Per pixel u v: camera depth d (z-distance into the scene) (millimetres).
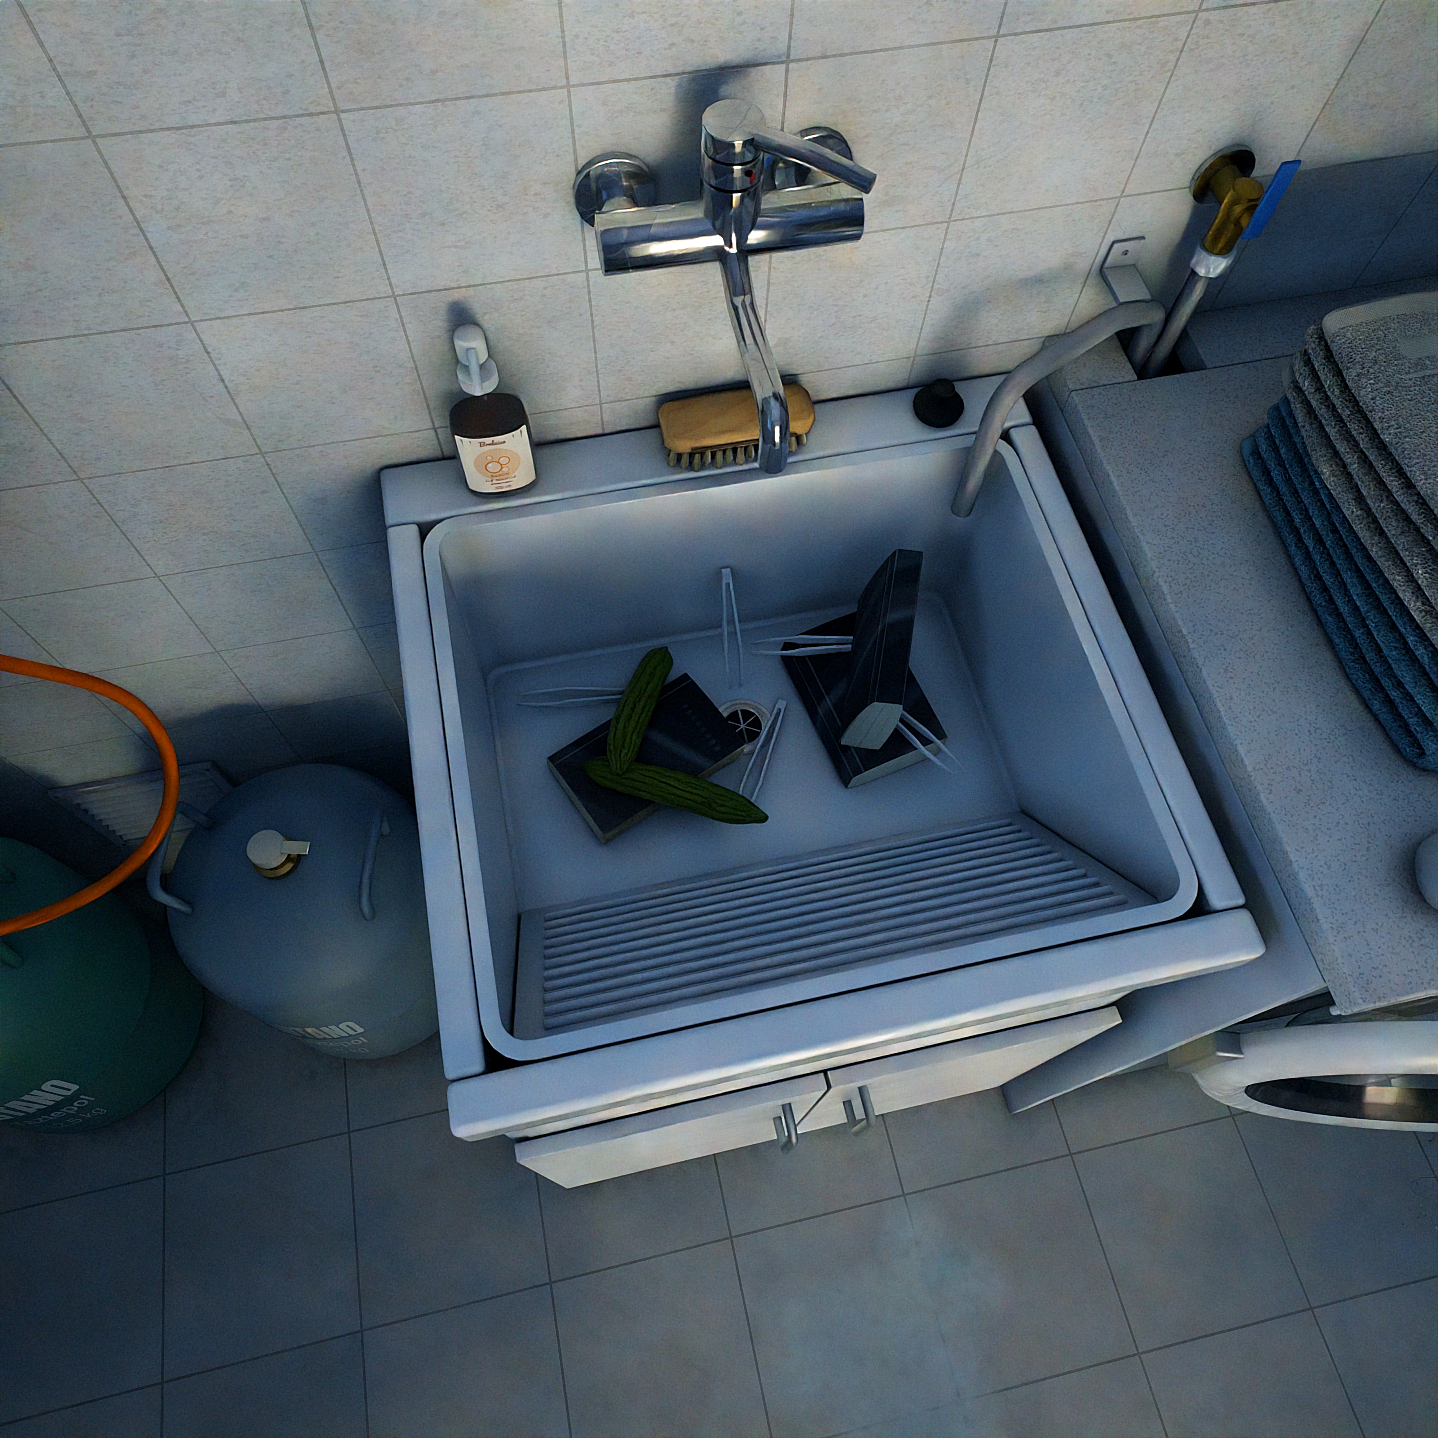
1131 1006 1133
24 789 1387
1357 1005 779
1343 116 894
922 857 1057
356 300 840
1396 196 988
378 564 1135
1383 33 833
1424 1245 1534
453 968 805
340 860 1218
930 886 989
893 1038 799
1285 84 854
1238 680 888
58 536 998
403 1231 1502
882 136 813
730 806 1060
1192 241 980
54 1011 1208
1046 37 772
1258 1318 1488
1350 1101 1327
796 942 907
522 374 944
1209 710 891
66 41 640
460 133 739
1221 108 860
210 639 1188
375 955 1222
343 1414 1409
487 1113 761
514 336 904
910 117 804
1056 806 1062
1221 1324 1483
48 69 651
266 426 933
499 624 1135
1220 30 799
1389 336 833
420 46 684
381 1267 1483
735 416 987
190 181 729
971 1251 1512
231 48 662
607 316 907
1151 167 896
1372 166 950
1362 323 838
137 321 815
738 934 945
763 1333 1461
